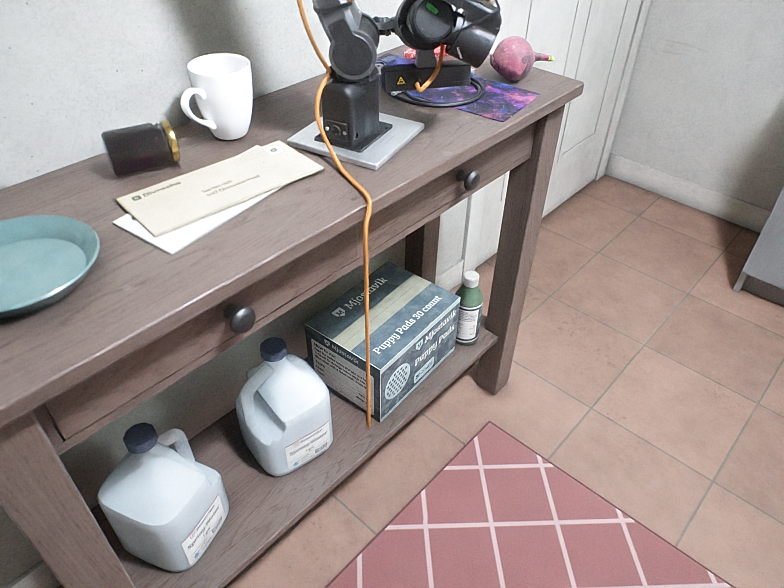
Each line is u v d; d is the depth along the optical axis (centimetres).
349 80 80.7
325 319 123.6
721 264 199.2
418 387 131.1
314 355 126.7
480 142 89.3
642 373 162.1
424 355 127.2
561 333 173.3
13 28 71.3
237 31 93.4
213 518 101.8
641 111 222.3
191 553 98.2
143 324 58.5
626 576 120.2
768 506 133.0
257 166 80.8
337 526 127.8
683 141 217.2
